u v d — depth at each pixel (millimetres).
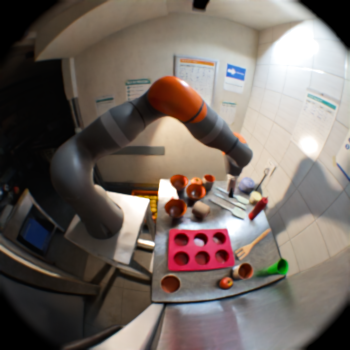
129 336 73
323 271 129
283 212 564
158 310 257
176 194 821
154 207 1502
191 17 429
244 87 817
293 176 508
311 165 383
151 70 751
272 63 478
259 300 204
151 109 382
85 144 352
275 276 412
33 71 807
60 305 344
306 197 409
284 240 510
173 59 696
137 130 375
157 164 1379
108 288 914
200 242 591
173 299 383
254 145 895
